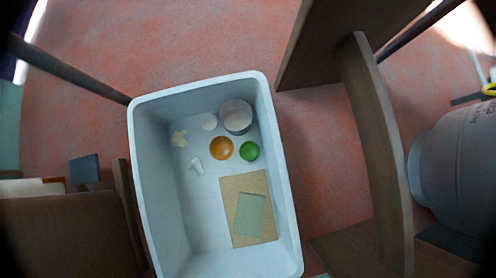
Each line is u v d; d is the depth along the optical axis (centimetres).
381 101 20.5
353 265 25.8
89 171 35.1
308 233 40.7
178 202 40.4
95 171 35.1
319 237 39.9
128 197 39.8
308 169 42.3
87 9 48.4
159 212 30.9
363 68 22.0
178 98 31.0
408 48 46.6
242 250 37.9
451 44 47.8
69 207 22.2
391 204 21.1
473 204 19.8
